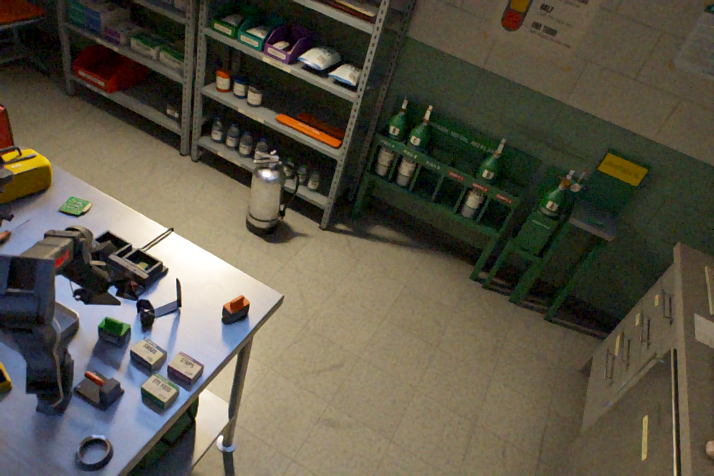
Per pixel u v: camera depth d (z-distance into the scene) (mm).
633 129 2517
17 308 856
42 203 1578
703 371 1661
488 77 2693
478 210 2954
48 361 1007
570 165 2736
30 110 3347
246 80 3006
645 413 1753
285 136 3460
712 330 1831
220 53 3354
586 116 2580
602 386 2360
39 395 1088
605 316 3087
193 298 1449
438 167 2869
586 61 2460
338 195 3200
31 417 1109
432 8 2643
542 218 2745
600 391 2352
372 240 3205
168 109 3318
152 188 3070
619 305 3016
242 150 3200
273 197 2826
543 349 2861
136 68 3505
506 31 2543
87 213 1593
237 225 3009
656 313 2197
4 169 1323
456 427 2357
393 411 2340
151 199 2997
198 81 3009
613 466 1779
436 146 2985
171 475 1678
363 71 2527
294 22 3016
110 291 1399
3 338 1226
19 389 1147
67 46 3361
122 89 3479
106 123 3442
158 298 1420
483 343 2785
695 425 1481
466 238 3242
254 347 2415
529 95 2649
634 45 2342
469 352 2713
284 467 2034
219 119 3188
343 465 2098
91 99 3609
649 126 2480
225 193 3199
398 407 2362
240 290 1512
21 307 858
